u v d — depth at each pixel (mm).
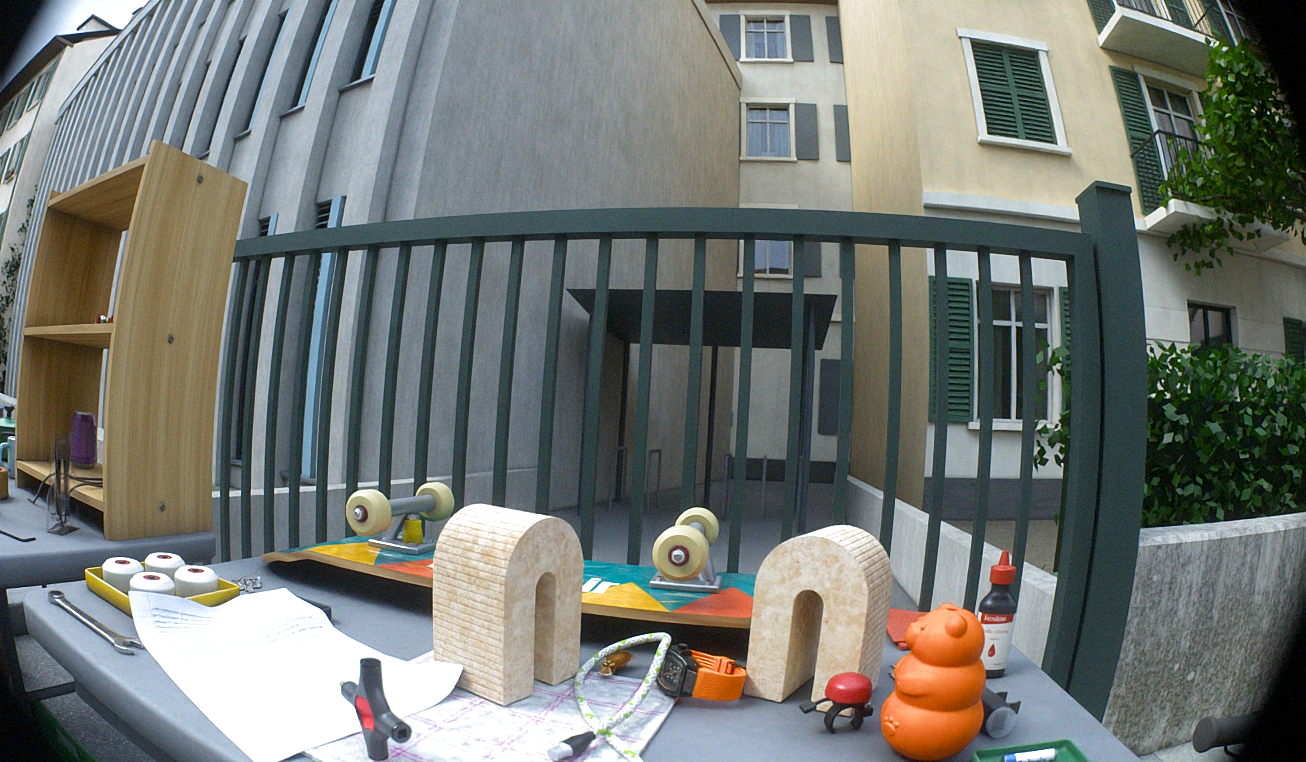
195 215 831
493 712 423
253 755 283
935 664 354
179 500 822
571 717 431
